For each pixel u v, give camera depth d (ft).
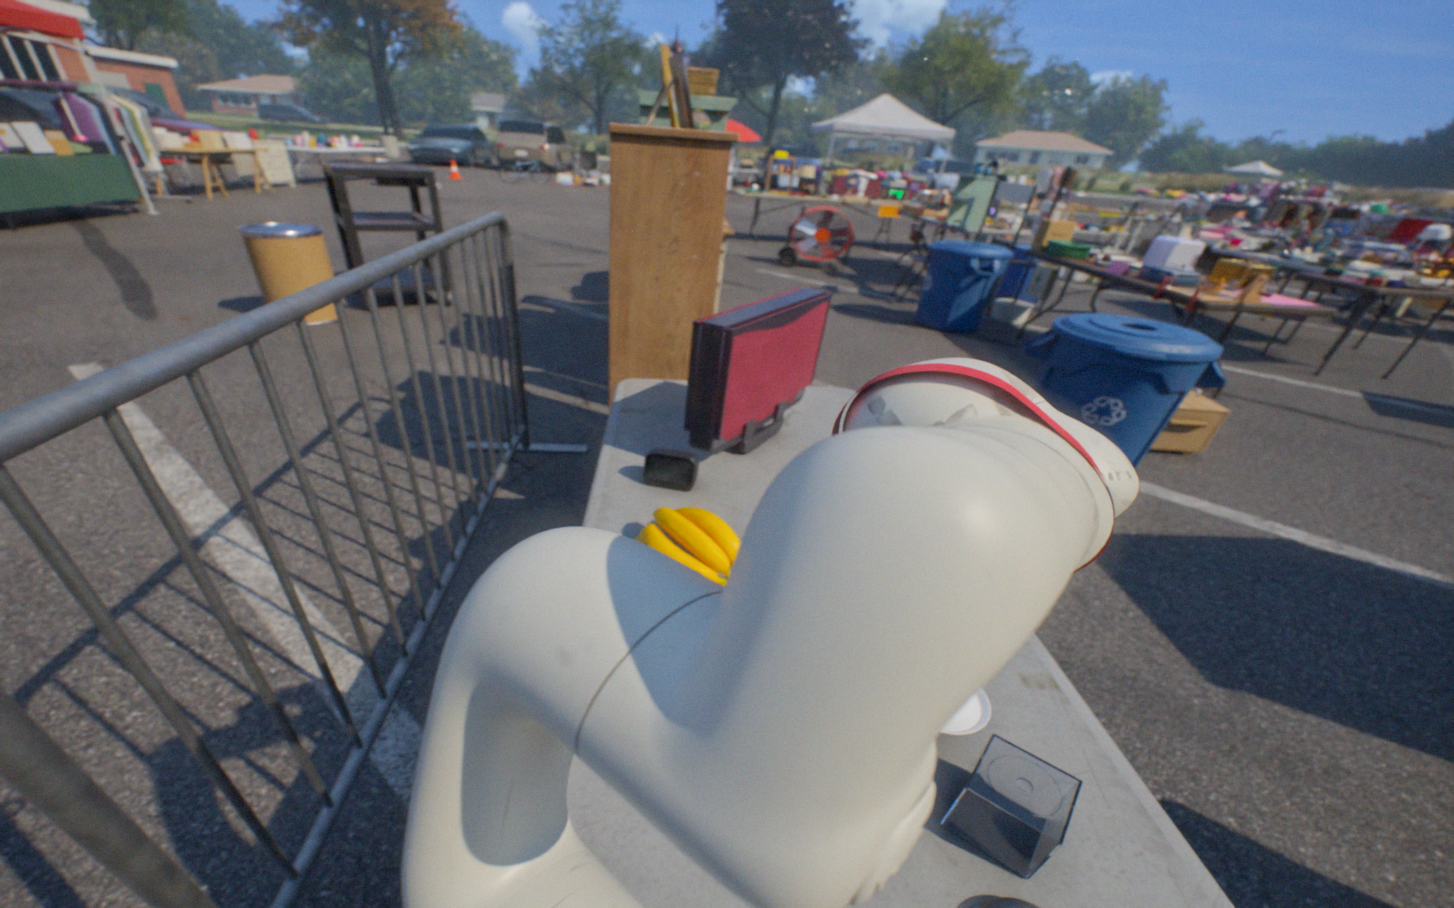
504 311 6.823
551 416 9.396
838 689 0.441
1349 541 7.620
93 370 9.818
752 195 26.602
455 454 8.107
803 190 27.907
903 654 0.426
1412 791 4.477
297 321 2.920
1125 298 21.652
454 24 113.006
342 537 6.343
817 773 0.456
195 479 7.145
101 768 3.982
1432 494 8.986
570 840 0.989
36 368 9.739
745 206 45.103
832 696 0.443
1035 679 2.392
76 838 1.892
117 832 1.968
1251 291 10.137
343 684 4.698
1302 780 4.498
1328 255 17.520
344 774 3.624
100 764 4.006
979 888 1.688
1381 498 8.757
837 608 0.442
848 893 0.486
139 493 6.813
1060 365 8.162
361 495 7.074
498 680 0.675
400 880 3.510
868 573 0.435
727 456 3.936
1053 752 2.098
